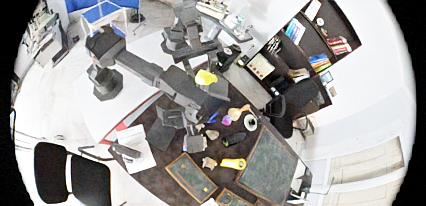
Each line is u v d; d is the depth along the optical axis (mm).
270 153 732
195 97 247
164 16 1886
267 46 1694
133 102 514
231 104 759
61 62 671
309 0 723
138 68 220
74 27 842
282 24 1355
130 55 219
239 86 1914
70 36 788
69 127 655
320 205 831
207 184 507
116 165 854
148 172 437
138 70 219
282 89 2070
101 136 384
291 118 1421
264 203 589
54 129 481
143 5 1804
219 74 811
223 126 679
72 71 806
